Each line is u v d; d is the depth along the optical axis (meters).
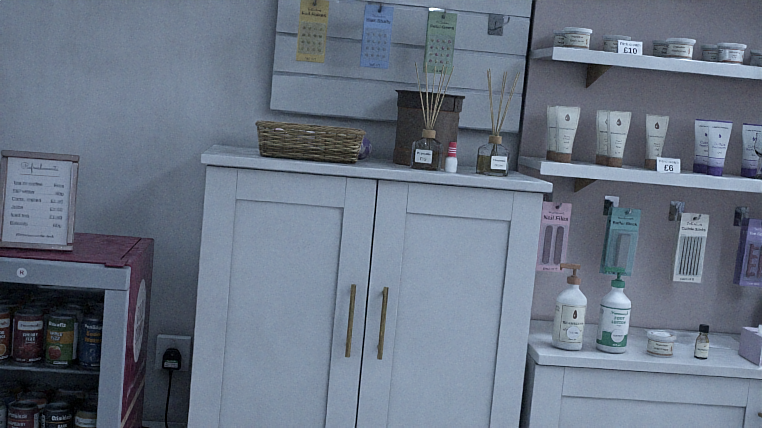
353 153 2.413
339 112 2.724
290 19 2.686
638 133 2.803
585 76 2.773
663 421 2.506
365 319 2.426
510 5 2.735
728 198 2.847
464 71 2.743
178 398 2.806
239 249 2.374
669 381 2.488
